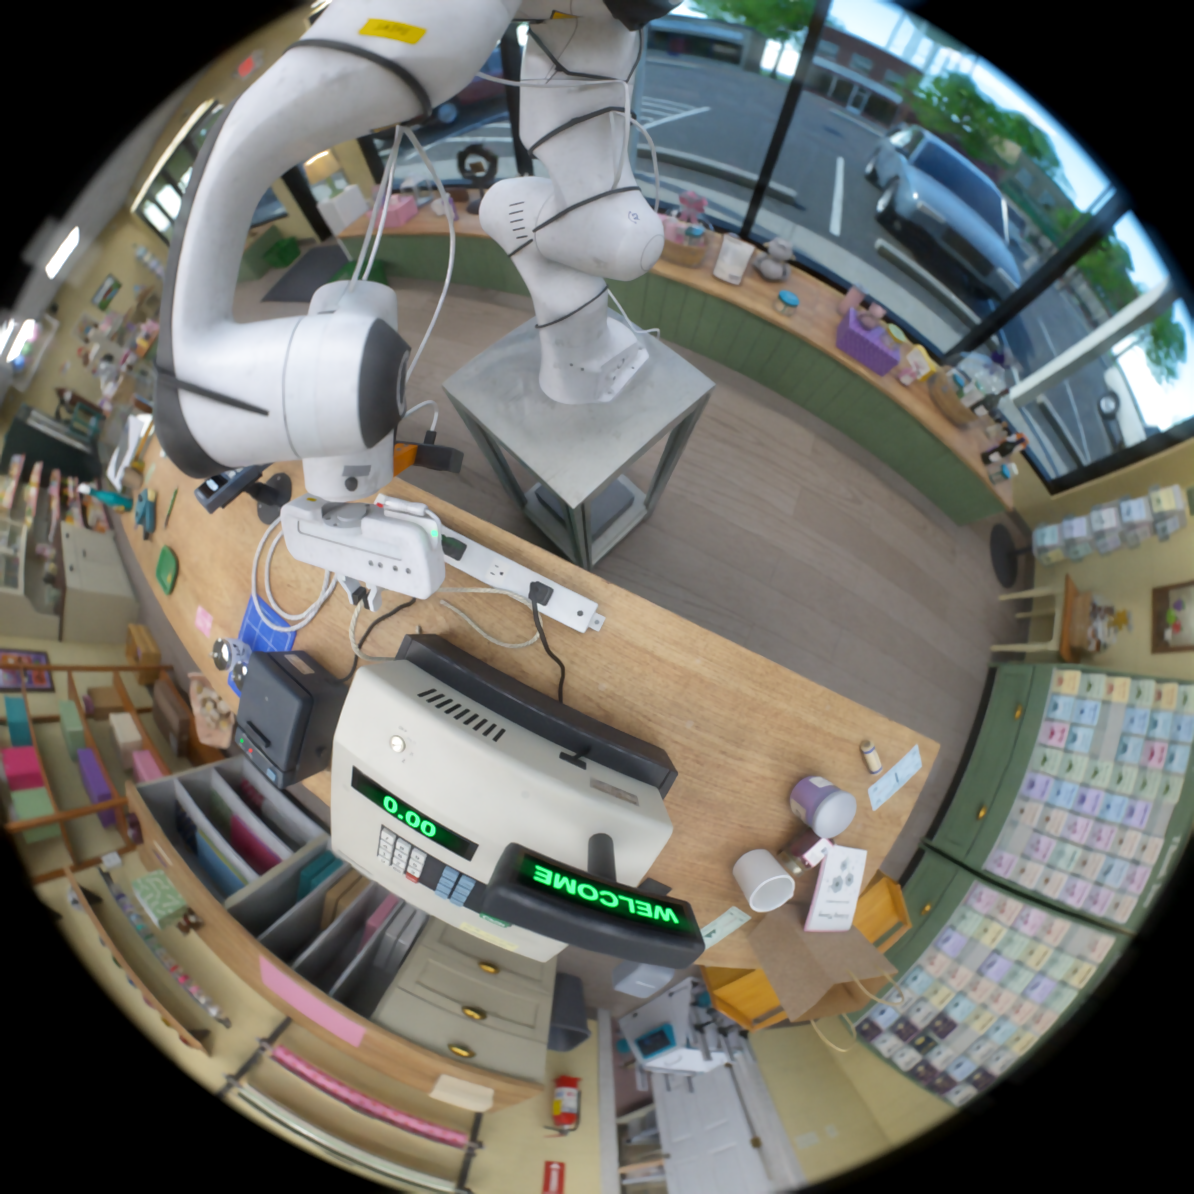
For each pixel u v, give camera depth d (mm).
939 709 1414
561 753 402
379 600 360
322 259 1853
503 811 316
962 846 964
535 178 257
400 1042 365
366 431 175
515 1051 508
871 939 610
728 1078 605
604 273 318
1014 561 1524
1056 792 586
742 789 520
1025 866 521
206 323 88
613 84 114
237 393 114
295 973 405
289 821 1177
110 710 685
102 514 1377
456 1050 426
